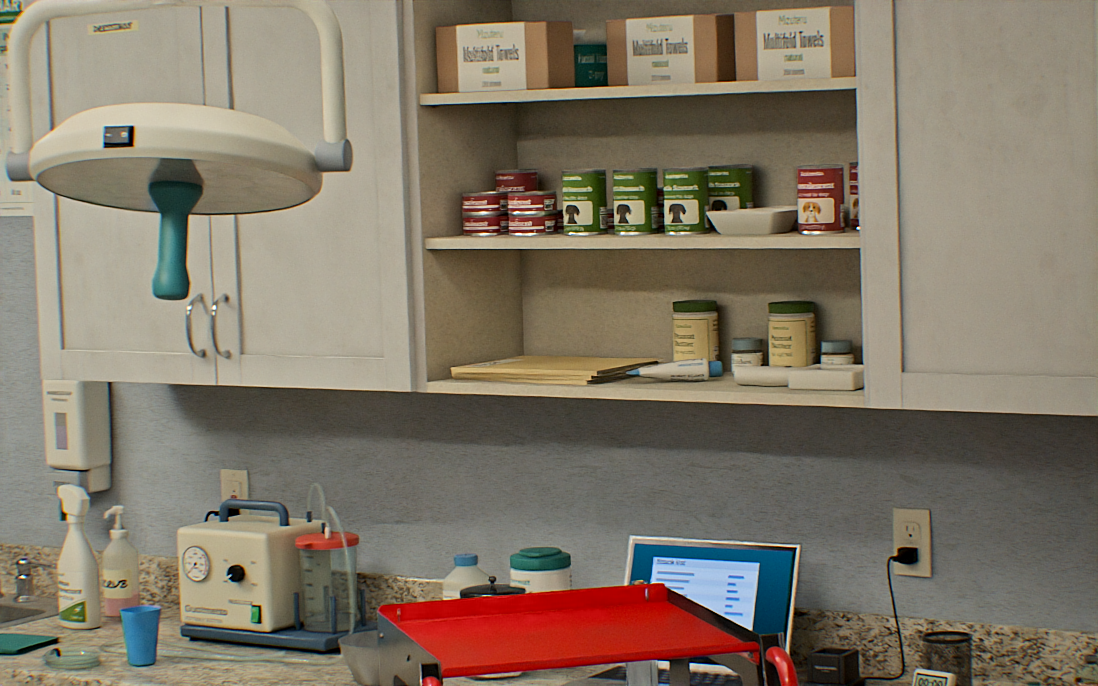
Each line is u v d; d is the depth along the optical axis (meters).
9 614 5.816
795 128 4.827
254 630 5.246
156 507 5.759
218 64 5.136
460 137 5.019
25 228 5.906
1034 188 4.248
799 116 4.821
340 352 5.039
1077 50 4.190
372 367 4.990
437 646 3.890
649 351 5.034
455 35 4.914
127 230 5.308
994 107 4.274
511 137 5.147
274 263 5.109
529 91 4.788
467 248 4.890
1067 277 4.229
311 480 5.518
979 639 4.695
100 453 5.774
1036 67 4.230
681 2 4.936
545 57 4.811
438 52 4.938
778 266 4.868
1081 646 4.591
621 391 4.717
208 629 5.308
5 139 5.914
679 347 4.895
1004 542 4.677
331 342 5.049
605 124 5.047
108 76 5.303
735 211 4.752
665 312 5.008
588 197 4.830
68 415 5.746
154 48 5.232
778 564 4.785
